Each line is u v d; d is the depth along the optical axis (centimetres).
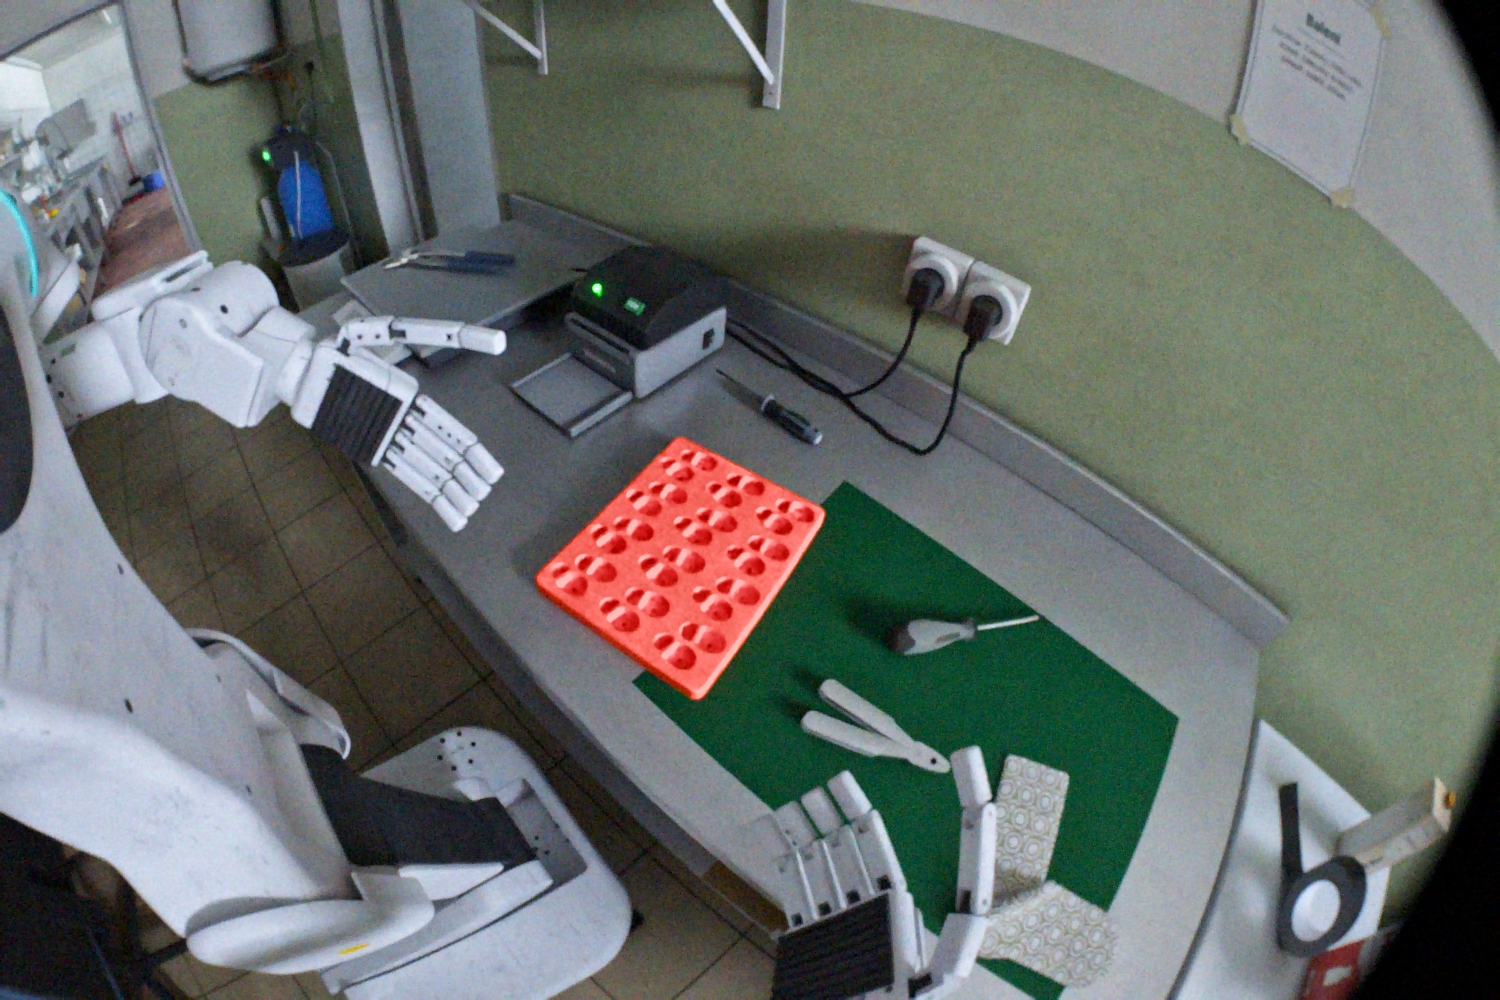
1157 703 37.2
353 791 37.0
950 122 48.9
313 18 139.2
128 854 14.7
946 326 63.0
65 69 431.8
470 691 131.5
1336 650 26.6
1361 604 23.2
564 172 103.0
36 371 14.5
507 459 67.1
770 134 67.3
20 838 39.8
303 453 195.4
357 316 87.6
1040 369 55.2
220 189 237.6
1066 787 33.9
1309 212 21.4
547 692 47.7
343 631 142.6
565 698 45.8
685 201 85.2
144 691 15.7
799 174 67.6
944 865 31.8
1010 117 43.5
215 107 210.9
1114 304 44.3
